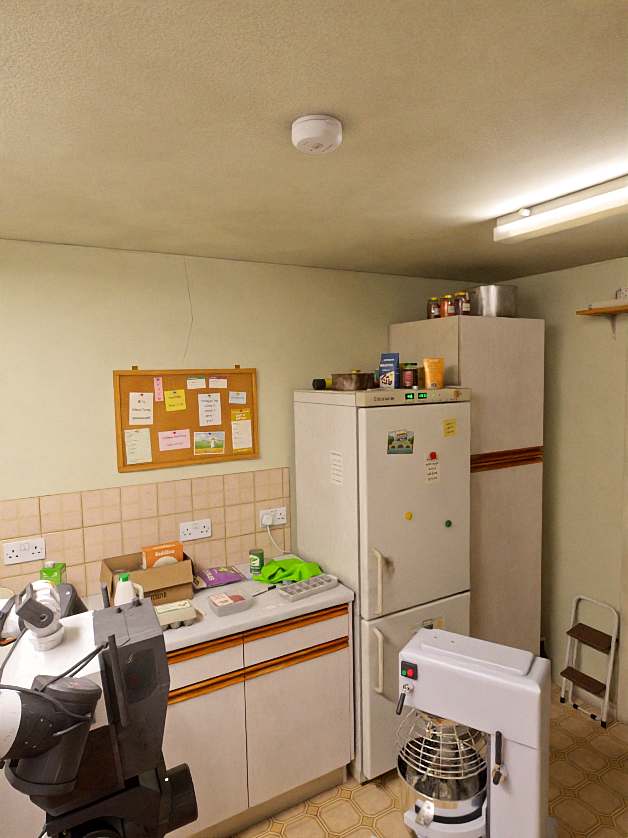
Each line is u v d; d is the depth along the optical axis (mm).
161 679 1058
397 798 2305
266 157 1323
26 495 2146
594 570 2863
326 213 1801
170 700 1912
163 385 2382
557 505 3037
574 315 2880
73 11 780
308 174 1442
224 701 2015
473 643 1935
